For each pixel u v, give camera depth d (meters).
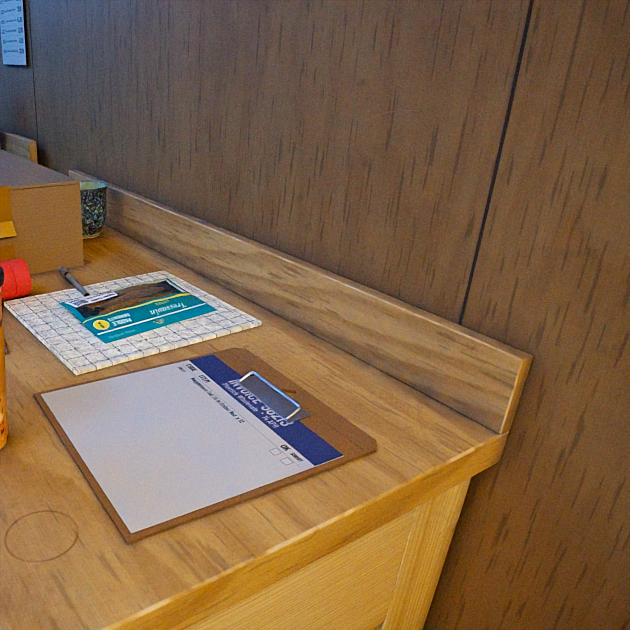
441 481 0.517
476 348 0.550
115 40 1.045
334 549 0.459
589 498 0.506
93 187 1.126
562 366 0.504
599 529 0.503
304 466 0.494
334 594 0.534
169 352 0.686
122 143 1.106
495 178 0.519
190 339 0.710
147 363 0.660
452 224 0.567
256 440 0.526
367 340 0.666
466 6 0.505
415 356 0.613
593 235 0.460
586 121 0.445
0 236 0.851
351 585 0.545
